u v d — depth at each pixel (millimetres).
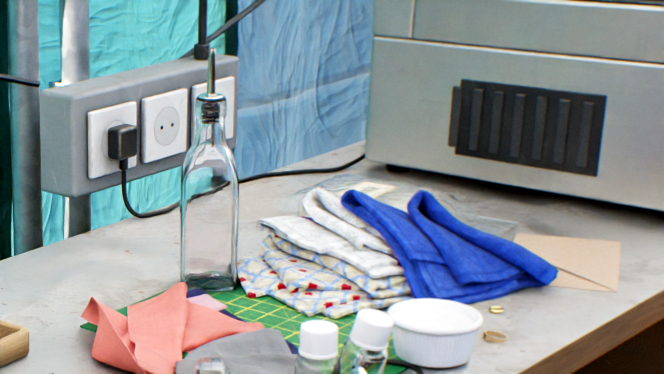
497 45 1793
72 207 2029
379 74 1919
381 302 1450
